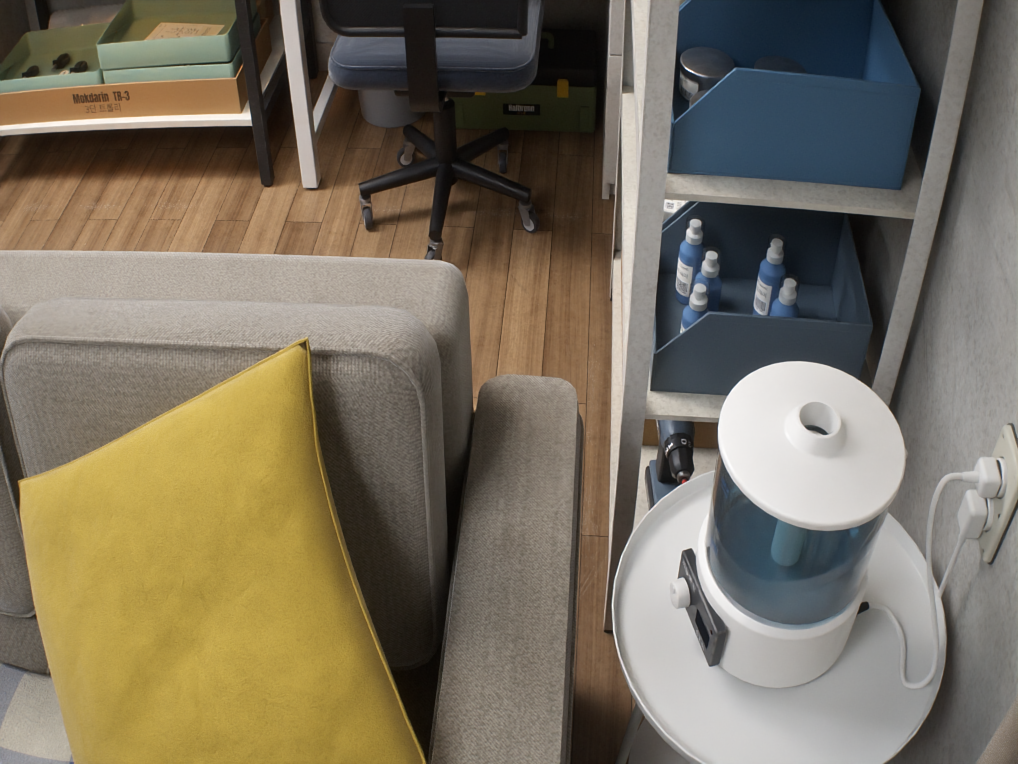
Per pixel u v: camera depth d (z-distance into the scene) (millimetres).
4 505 1109
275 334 1002
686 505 1209
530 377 1290
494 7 1947
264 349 987
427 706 1165
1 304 1142
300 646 892
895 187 1198
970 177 1107
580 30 2756
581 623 1738
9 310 1138
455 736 967
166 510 928
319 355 986
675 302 1554
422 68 1996
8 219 2544
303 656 890
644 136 1143
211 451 928
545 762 948
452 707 988
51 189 2627
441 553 1113
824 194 1191
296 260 1182
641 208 1203
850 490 889
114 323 1020
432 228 2290
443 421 1158
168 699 909
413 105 2057
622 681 1661
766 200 1183
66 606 950
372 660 908
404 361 990
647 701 1039
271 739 887
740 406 960
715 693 1043
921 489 1261
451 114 2330
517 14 1953
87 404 1013
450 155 2392
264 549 907
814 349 1363
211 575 915
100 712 920
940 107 1077
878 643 1074
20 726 1094
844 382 980
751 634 989
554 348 2182
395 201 2533
